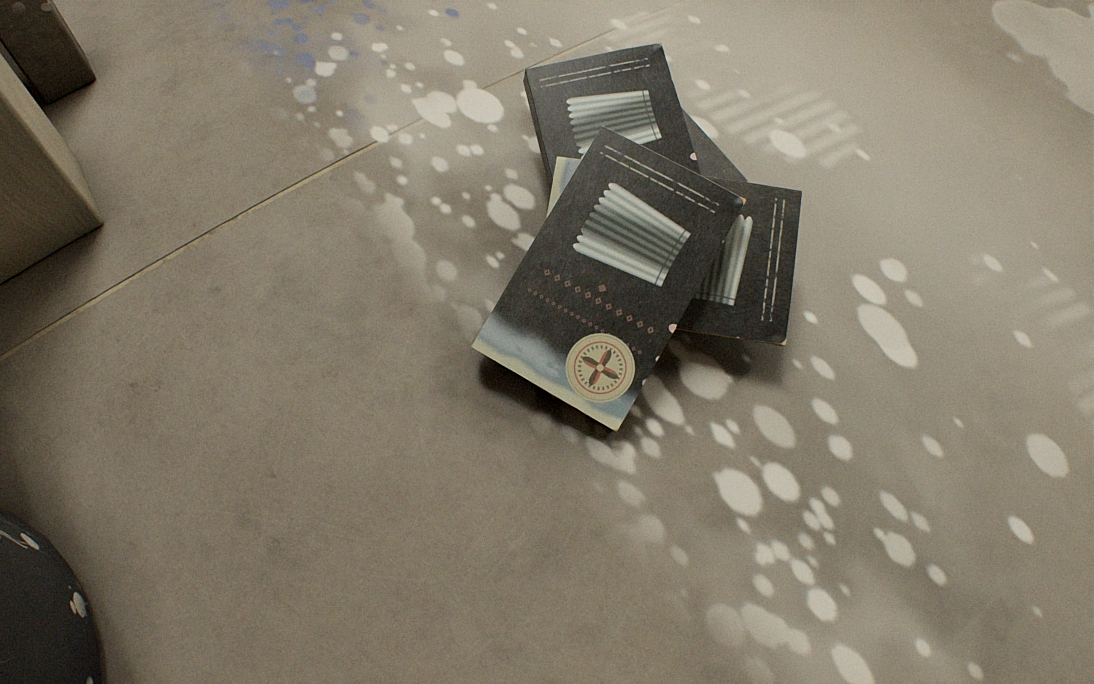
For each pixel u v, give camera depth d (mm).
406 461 420
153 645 357
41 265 493
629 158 430
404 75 608
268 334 465
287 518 399
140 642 357
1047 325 483
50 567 342
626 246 424
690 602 379
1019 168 573
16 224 457
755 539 398
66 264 494
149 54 632
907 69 640
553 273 427
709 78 616
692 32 654
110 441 420
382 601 376
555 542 396
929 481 417
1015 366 463
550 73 486
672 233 422
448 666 359
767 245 436
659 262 421
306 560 386
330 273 492
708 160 529
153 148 560
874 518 405
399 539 395
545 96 484
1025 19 711
